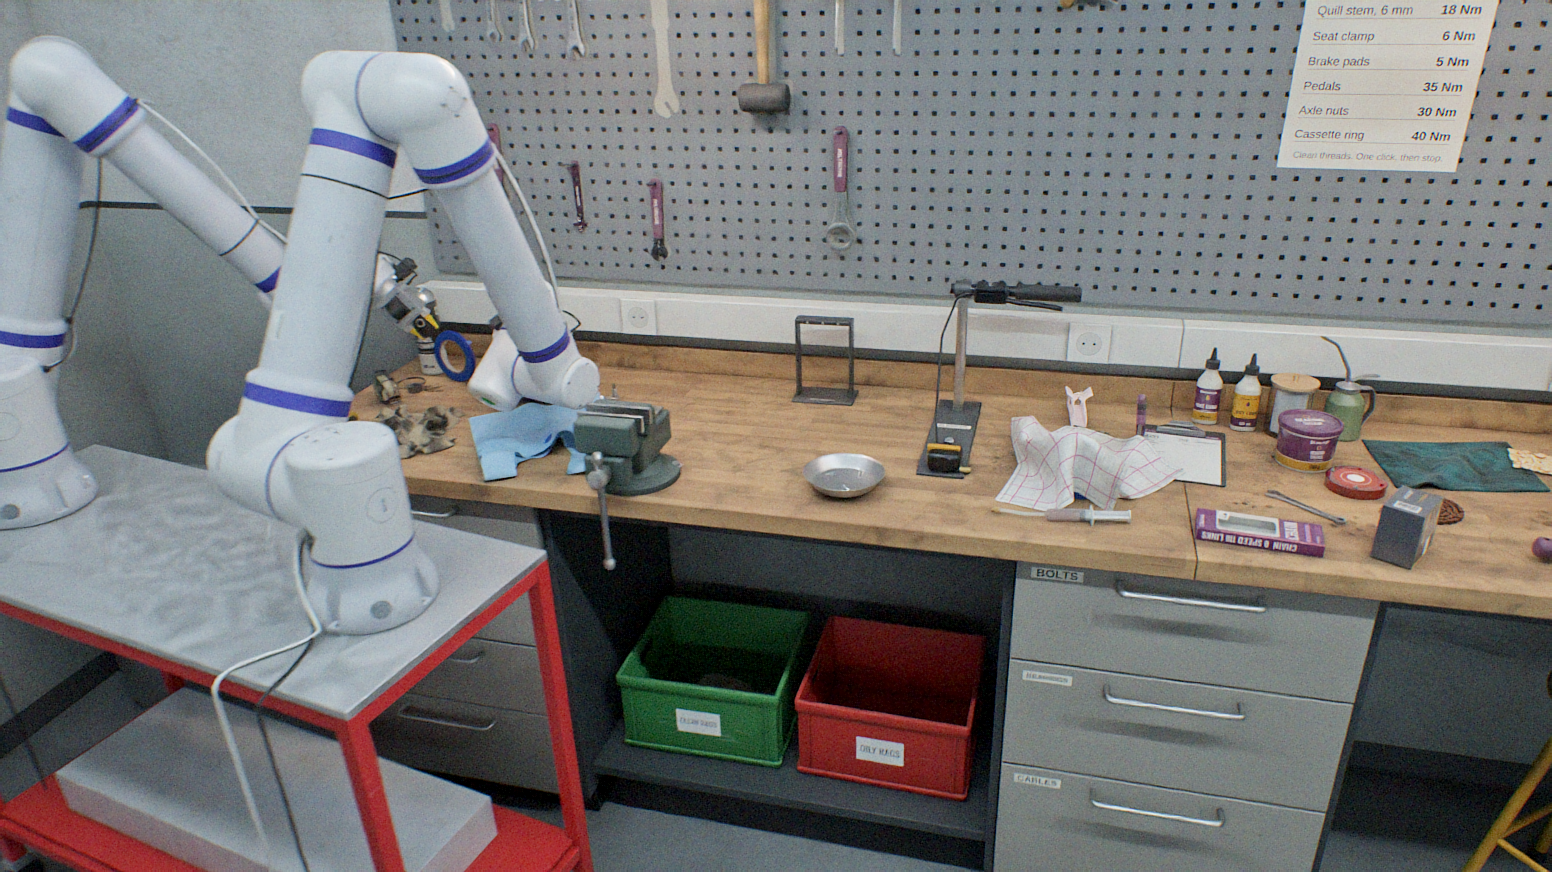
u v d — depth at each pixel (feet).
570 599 6.991
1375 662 7.649
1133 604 5.696
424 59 5.038
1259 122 6.309
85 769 6.950
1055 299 6.656
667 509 6.139
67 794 6.984
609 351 8.146
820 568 8.576
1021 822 6.546
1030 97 6.585
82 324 9.007
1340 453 6.452
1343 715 5.648
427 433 6.944
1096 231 6.825
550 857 6.571
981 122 6.725
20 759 8.593
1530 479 6.059
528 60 7.340
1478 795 7.760
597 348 8.162
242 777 5.098
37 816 7.024
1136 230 6.757
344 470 4.874
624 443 5.891
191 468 6.966
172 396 9.648
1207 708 5.850
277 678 4.873
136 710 9.121
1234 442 6.637
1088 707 6.054
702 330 7.740
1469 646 7.411
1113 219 6.766
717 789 7.349
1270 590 5.452
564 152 7.562
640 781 8.151
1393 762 7.952
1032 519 5.823
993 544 5.672
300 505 4.982
